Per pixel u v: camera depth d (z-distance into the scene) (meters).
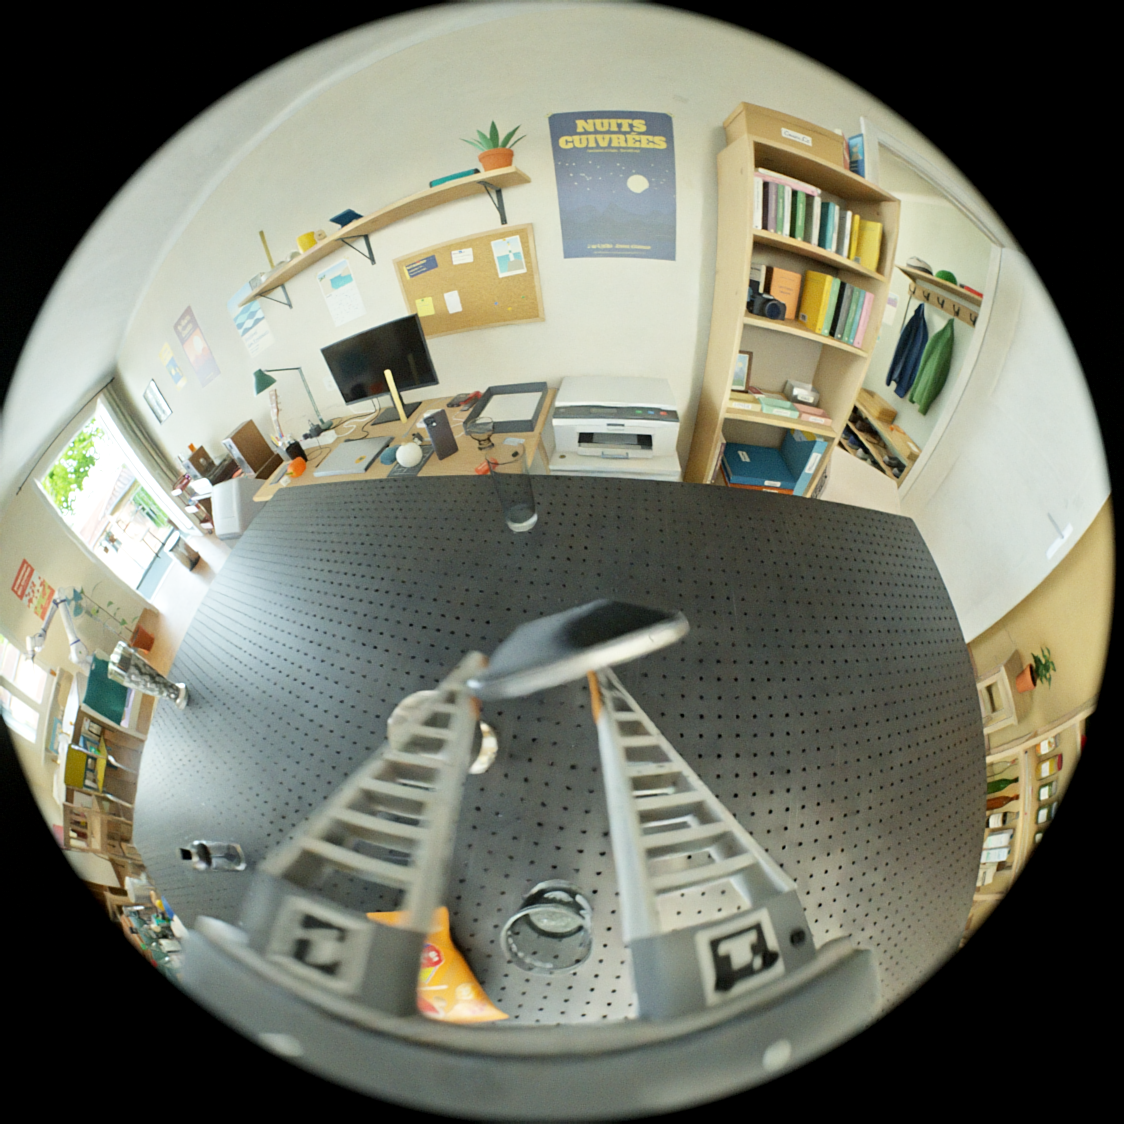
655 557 0.489
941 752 0.184
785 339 0.835
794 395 0.926
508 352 1.156
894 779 0.203
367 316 1.024
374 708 0.385
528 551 0.526
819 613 0.385
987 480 0.500
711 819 0.060
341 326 1.054
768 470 1.117
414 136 0.374
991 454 0.444
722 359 0.838
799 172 0.259
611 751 0.083
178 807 0.225
